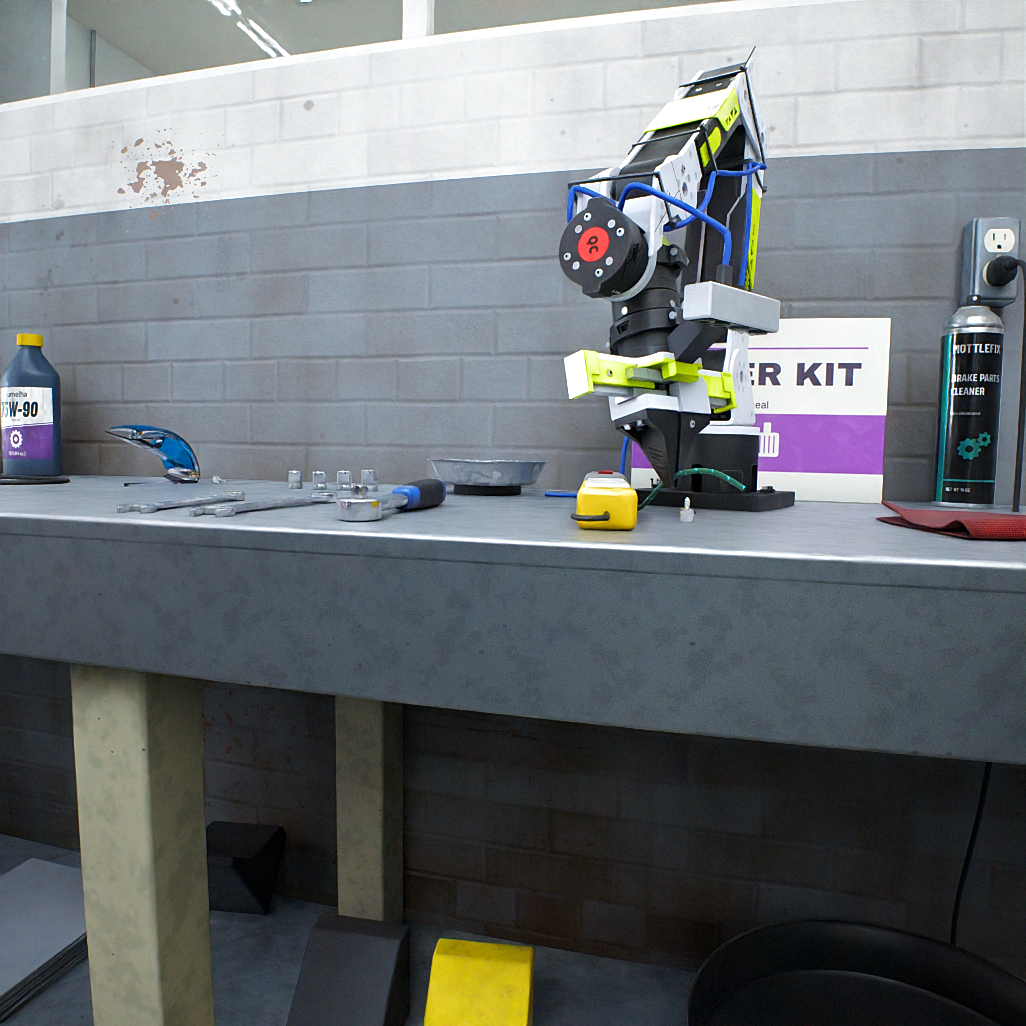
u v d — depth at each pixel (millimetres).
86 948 1044
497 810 1155
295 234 1167
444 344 1119
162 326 1241
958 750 415
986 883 984
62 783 1374
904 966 889
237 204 1188
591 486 531
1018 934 977
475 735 1154
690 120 679
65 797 1375
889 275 959
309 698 1223
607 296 577
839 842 1029
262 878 1142
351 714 1071
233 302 1203
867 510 779
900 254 954
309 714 1226
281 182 1166
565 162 1053
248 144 1176
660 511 710
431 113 1097
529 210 1071
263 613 521
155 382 1252
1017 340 927
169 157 1214
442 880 1188
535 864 1146
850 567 422
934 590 412
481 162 1084
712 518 644
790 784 1041
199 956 671
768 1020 907
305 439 1189
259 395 1204
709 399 663
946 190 934
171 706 628
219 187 1194
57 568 565
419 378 1133
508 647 478
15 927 1039
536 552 468
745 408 787
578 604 464
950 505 849
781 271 993
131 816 608
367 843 1081
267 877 1163
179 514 586
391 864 1106
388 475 1158
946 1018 858
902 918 1015
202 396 1231
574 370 573
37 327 1308
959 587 408
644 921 1109
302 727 1231
